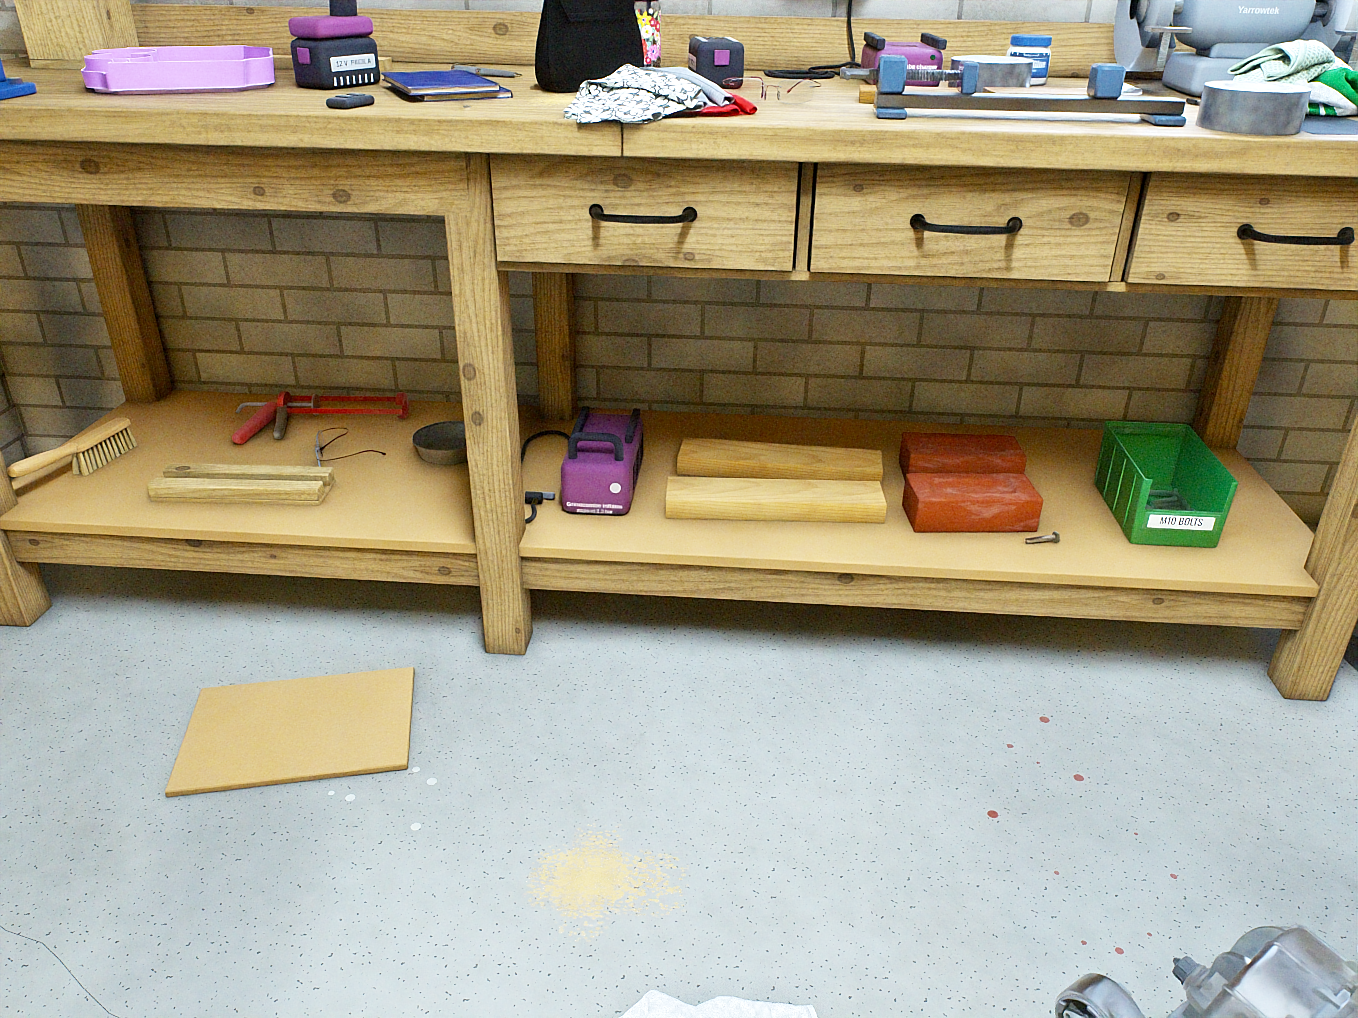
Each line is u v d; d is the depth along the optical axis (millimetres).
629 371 2211
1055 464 2005
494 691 1713
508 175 1400
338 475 1922
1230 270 1387
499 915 1319
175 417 2143
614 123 1325
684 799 1502
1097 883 1377
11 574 1801
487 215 1442
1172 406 2157
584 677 1749
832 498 1788
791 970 1254
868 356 2156
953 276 1419
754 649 1825
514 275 2131
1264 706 1707
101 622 1869
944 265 1412
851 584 1704
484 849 1414
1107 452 1862
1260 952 972
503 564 1713
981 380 2162
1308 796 1525
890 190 1371
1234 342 1978
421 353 2228
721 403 2230
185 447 2018
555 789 1516
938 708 1690
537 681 1738
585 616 1907
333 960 1257
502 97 1498
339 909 1323
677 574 1720
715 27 1854
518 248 1446
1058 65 1841
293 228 2120
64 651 1792
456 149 1354
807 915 1325
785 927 1309
